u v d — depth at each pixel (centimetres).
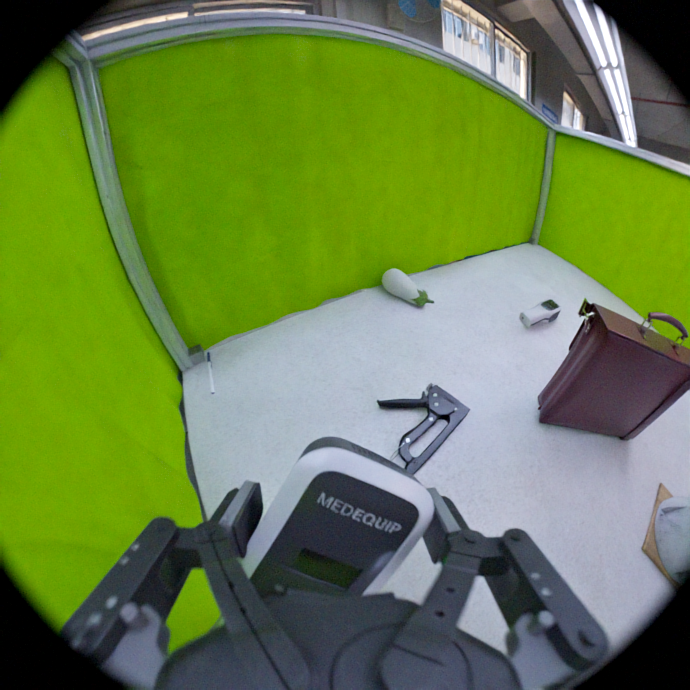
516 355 57.2
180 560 5.1
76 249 20.0
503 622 14.9
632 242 60.2
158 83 19.2
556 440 38.3
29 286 10.0
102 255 27.5
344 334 66.2
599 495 25.6
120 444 21.0
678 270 39.3
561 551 21.0
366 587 6.9
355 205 62.2
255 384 55.3
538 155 81.4
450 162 65.7
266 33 20.5
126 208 31.7
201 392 53.5
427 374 55.2
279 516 7.9
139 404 31.5
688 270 34.0
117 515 13.5
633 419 27.4
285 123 39.4
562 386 35.6
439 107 49.6
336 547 7.5
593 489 27.2
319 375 56.7
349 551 7.5
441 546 7.1
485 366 55.5
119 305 33.0
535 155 79.6
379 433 45.6
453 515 8.5
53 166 11.0
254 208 49.9
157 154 30.0
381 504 8.2
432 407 46.2
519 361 55.6
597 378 28.5
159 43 12.3
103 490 13.8
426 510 8.3
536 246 117.8
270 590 6.6
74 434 12.9
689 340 39.4
